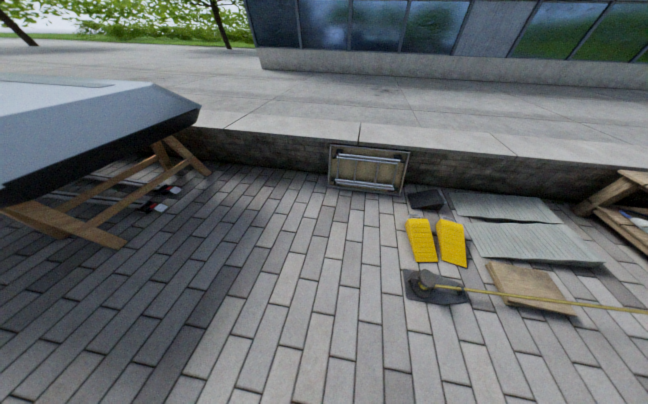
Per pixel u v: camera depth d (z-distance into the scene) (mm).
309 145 1261
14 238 927
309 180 1366
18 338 630
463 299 758
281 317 697
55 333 643
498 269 832
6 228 971
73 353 604
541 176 1152
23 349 609
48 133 576
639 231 923
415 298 756
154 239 944
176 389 550
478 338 663
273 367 592
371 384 568
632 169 1004
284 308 720
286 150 1327
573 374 597
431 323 695
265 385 563
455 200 1222
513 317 717
